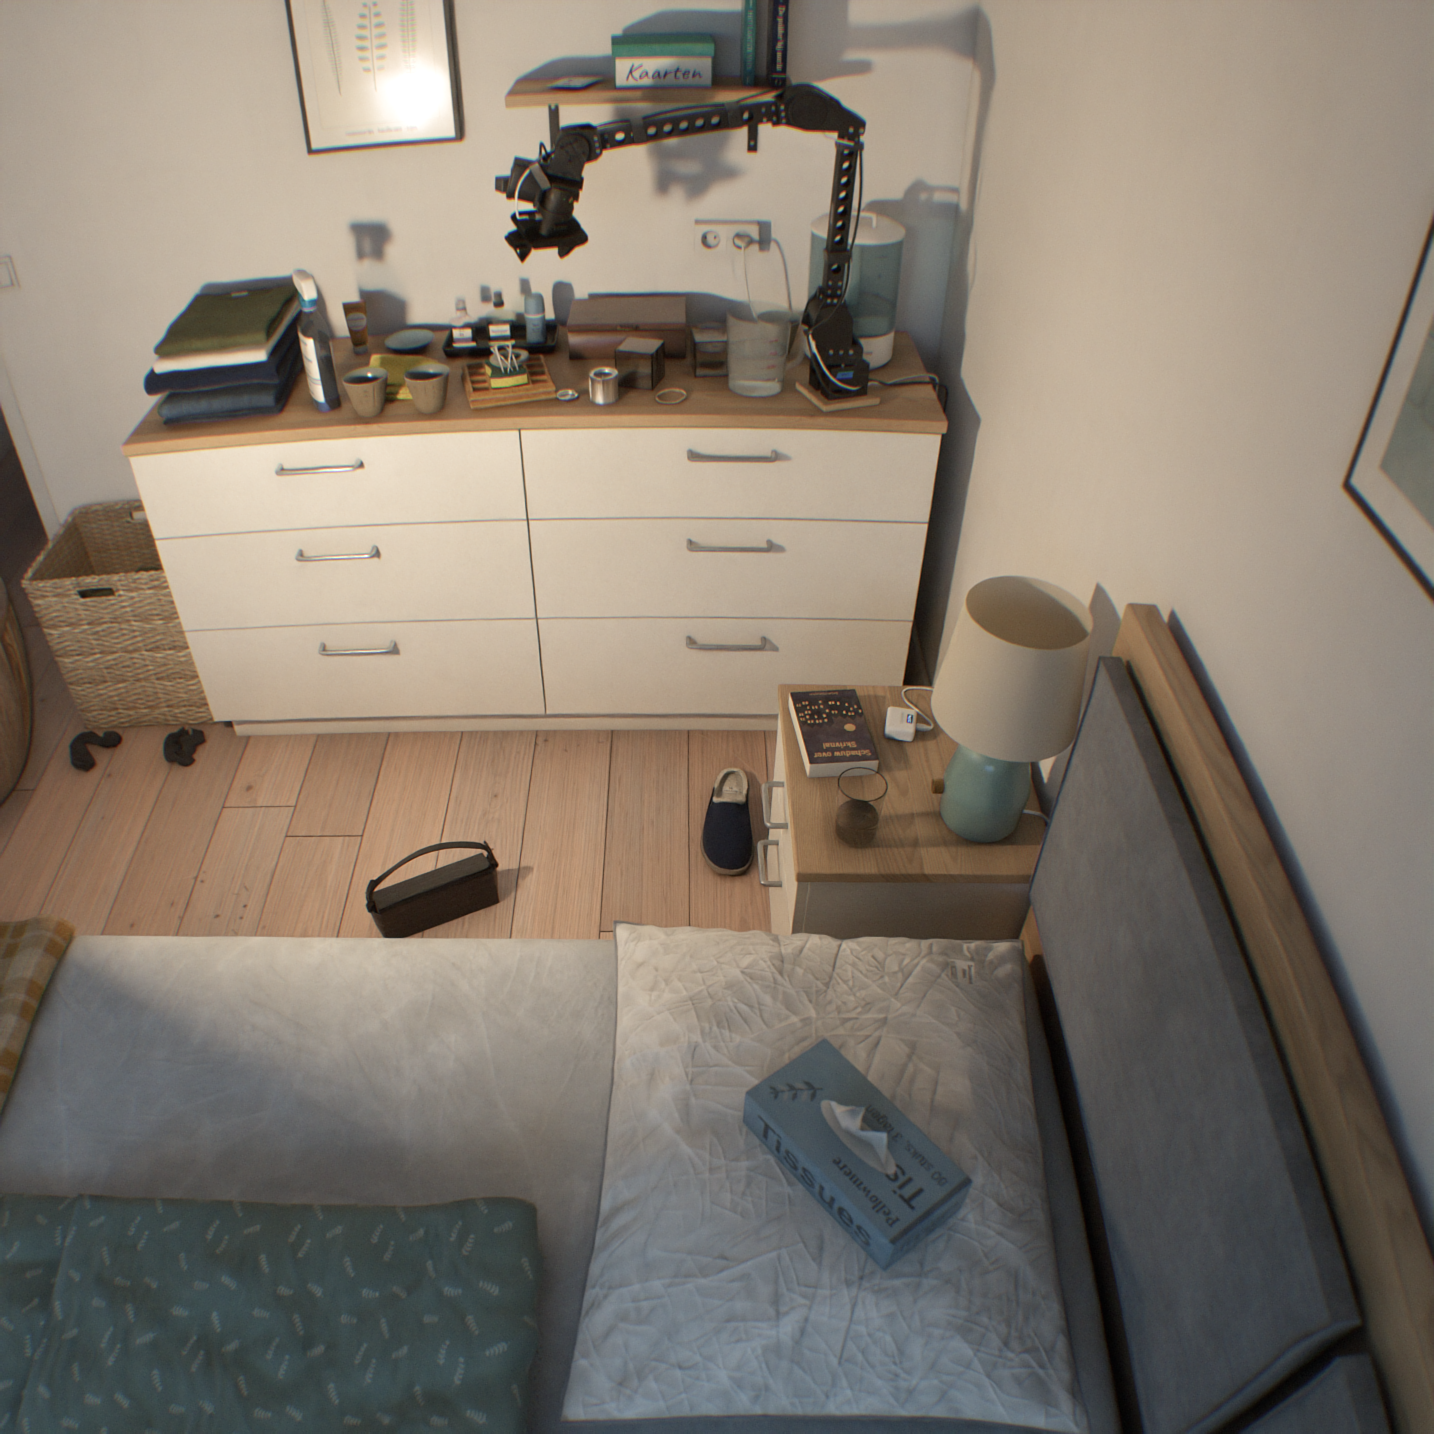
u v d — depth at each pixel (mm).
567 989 1551
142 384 2437
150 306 2291
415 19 1834
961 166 2058
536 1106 1433
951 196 2112
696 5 1840
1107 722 1254
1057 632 1521
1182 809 1101
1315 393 904
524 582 2323
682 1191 1203
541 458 2107
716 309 2332
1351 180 788
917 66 1911
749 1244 1157
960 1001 1375
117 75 1890
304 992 1553
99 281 2234
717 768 2600
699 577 2309
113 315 2300
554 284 2291
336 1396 1133
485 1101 1438
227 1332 1178
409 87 1937
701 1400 1124
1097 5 1265
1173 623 1264
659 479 2139
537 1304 1261
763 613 2373
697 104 1991
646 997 1416
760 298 2309
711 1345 1127
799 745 1817
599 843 2450
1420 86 667
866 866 1647
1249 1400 883
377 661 2478
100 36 1823
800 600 2346
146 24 1816
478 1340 1138
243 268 2238
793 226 2183
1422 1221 775
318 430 2047
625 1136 1295
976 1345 1100
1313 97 818
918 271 2244
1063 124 1463
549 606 2368
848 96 1967
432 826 2491
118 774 2633
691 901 2340
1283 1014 916
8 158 1995
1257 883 974
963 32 1851
